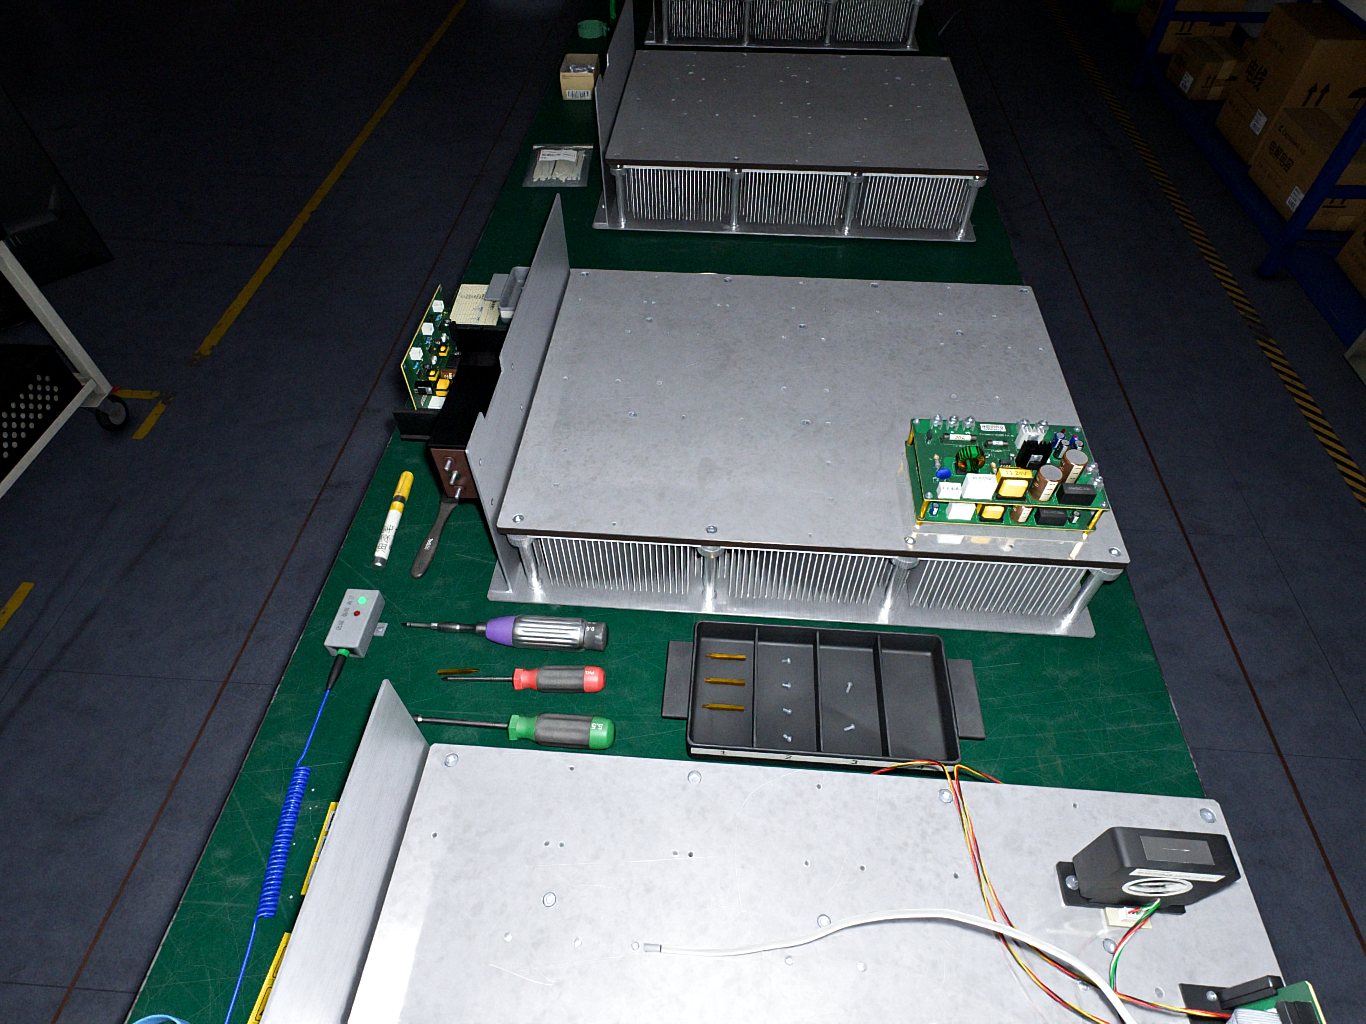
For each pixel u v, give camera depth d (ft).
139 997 2.038
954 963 1.717
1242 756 5.135
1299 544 6.253
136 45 13.060
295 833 2.300
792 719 2.507
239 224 9.440
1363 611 5.848
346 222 9.463
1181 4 11.148
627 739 2.480
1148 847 1.596
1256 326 8.064
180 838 4.831
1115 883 1.662
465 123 11.176
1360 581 6.022
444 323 3.516
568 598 2.786
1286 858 4.729
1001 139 10.777
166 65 12.525
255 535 6.361
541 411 2.864
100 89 11.939
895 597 2.682
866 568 2.561
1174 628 5.759
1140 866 1.573
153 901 4.603
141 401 7.408
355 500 6.599
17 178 7.716
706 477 2.649
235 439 7.075
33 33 13.399
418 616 2.779
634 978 1.701
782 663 2.637
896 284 3.369
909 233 4.329
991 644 2.695
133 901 4.604
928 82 4.712
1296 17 8.791
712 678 2.582
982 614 2.735
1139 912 1.724
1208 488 6.641
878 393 2.919
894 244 4.319
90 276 8.742
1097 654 2.669
